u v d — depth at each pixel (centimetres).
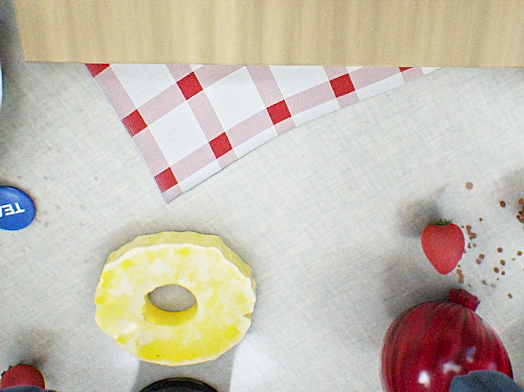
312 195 29.1
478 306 33.0
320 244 30.4
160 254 28.4
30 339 31.4
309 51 24.4
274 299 31.6
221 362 33.1
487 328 28.5
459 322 28.1
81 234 28.9
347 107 27.3
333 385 34.6
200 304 29.9
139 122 26.6
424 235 29.1
